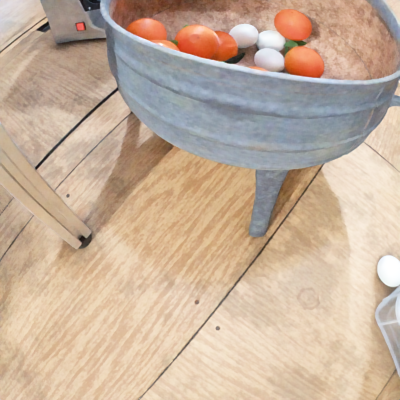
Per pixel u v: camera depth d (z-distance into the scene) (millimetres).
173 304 468
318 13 425
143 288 475
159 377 434
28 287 470
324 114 254
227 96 250
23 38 696
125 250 492
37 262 483
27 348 437
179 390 428
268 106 250
